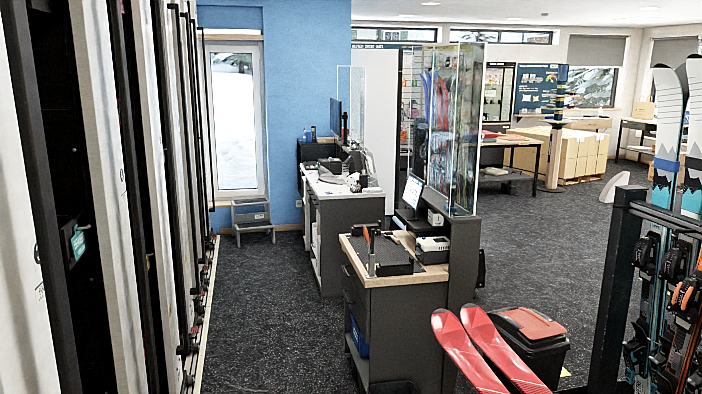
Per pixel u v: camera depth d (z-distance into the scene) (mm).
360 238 2920
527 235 5410
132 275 1714
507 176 7017
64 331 910
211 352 3177
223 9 4893
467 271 2458
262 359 3106
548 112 9357
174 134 2886
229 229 5370
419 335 2506
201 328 3460
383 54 5524
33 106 821
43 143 855
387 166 5855
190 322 3208
